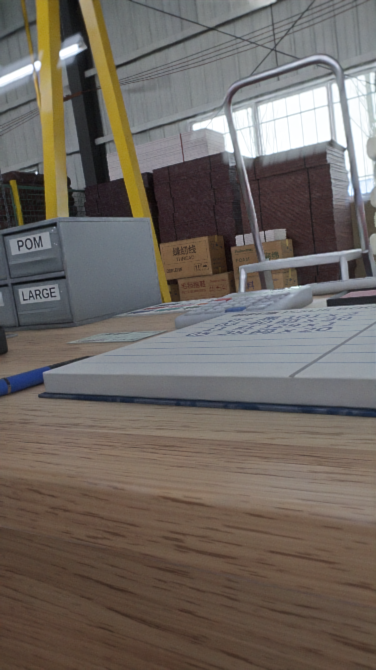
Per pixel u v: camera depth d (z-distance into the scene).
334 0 5.379
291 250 4.987
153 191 6.003
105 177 7.229
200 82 6.289
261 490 0.140
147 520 0.154
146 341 0.355
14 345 0.564
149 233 0.828
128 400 0.252
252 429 0.190
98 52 2.638
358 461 0.150
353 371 0.197
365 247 1.503
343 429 0.177
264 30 5.792
